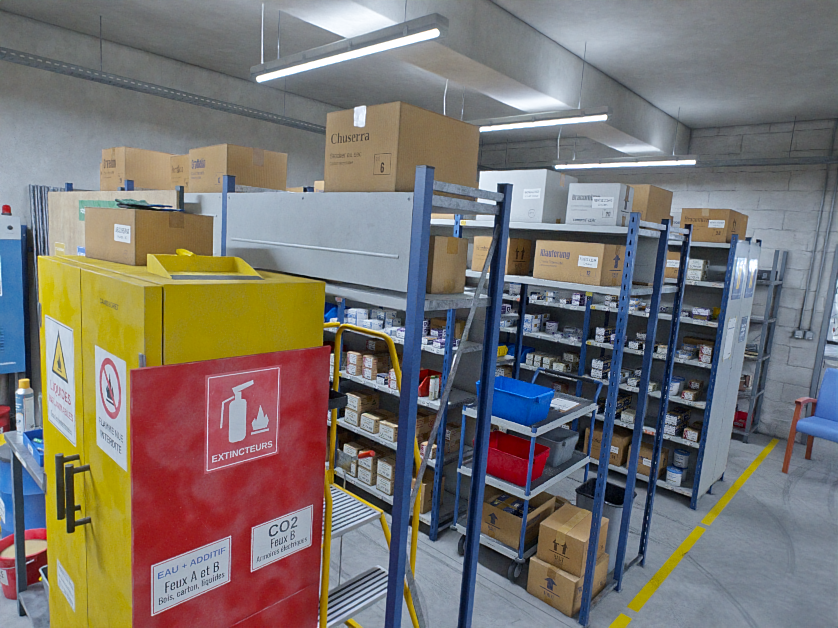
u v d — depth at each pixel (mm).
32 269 4412
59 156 4431
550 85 3907
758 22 3312
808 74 4145
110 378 1380
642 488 4314
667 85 4678
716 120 5734
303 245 1720
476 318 3516
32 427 2355
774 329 5740
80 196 2904
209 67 5144
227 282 1356
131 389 1170
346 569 3002
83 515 1613
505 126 4308
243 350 1401
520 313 3746
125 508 1364
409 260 1415
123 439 1342
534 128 6791
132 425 1182
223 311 1344
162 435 1234
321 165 6329
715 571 3237
